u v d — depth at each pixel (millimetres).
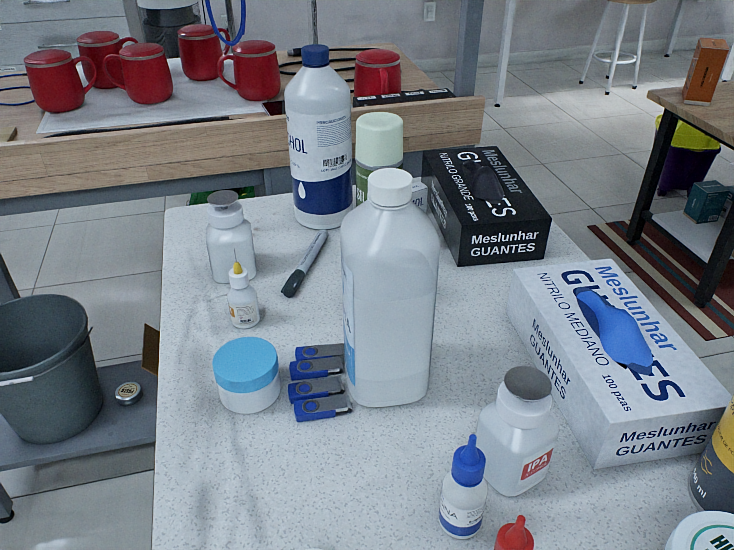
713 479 461
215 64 1308
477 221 727
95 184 990
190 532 471
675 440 508
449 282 731
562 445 535
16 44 2873
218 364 555
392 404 569
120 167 983
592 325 572
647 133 3242
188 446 537
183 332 660
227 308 693
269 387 559
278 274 746
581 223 2502
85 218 2561
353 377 556
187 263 767
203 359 626
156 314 2047
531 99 3665
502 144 3142
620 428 484
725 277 2183
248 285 644
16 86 1313
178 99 1240
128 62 1157
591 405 506
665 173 2592
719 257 1915
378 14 3782
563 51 4229
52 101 1154
